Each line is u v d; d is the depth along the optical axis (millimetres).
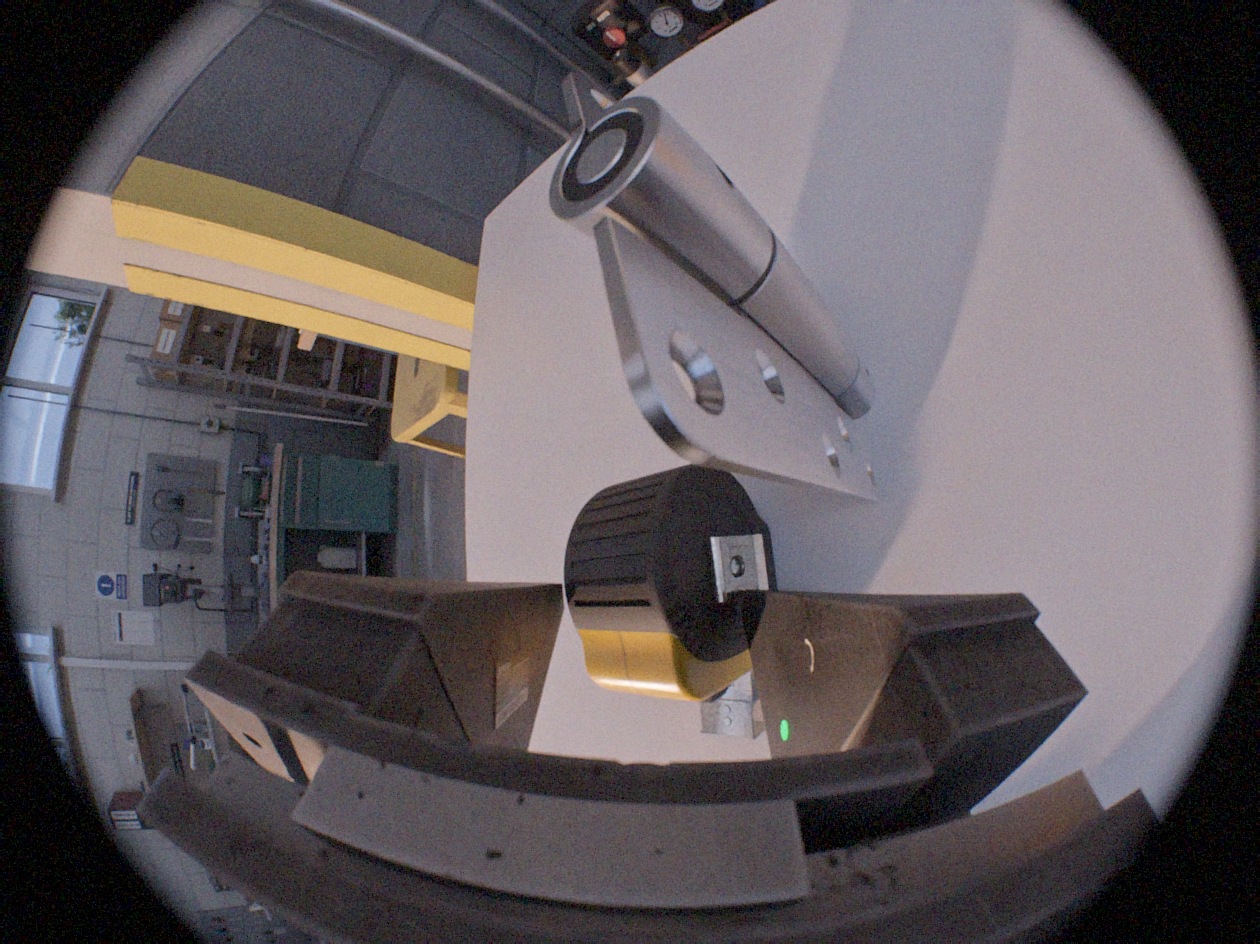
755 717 164
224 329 2015
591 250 273
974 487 120
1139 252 74
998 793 92
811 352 97
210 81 190
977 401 122
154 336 1678
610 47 529
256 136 243
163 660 1484
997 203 112
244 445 2175
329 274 332
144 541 1542
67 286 1102
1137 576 76
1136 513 78
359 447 2848
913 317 139
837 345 103
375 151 351
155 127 159
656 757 194
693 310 56
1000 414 116
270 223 262
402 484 2496
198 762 1441
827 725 62
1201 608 55
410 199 386
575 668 240
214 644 1780
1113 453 86
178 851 1060
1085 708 79
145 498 1584
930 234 133
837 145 160
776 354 84
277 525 1912
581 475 253
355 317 417
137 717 1139
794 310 81
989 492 117
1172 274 65
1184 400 66
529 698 94
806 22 168
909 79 131
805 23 169
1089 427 93
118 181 144
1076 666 86
